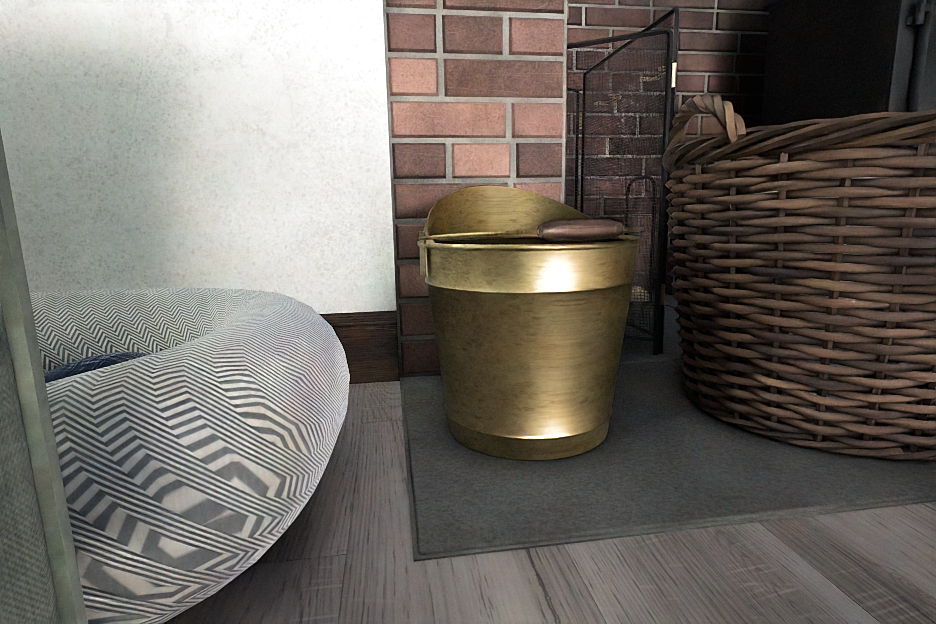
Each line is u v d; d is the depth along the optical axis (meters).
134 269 0.840
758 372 0.648
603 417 0.639
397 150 0.869
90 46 0.775
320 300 0.893
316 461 0.446
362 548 0.465
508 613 0.386
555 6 0.865
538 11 0.865
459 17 0.844
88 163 0.803
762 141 0.586
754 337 0.639
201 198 0.836
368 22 0.826
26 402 0.133
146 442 0.320
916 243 0.515
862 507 0.510
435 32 0.847
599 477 0.571
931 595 0.396
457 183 0.897
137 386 0.341
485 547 0.459
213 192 0.837
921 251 0.524
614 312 0.595
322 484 0.578
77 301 0.703
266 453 0.376
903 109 1.203
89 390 0.328
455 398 0.643
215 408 0.357
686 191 0.719
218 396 0.365
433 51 0.852
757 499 0.522
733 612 0.383
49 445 0.138
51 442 0.139
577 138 1.420
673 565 0.435
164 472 0.321
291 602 0.402
